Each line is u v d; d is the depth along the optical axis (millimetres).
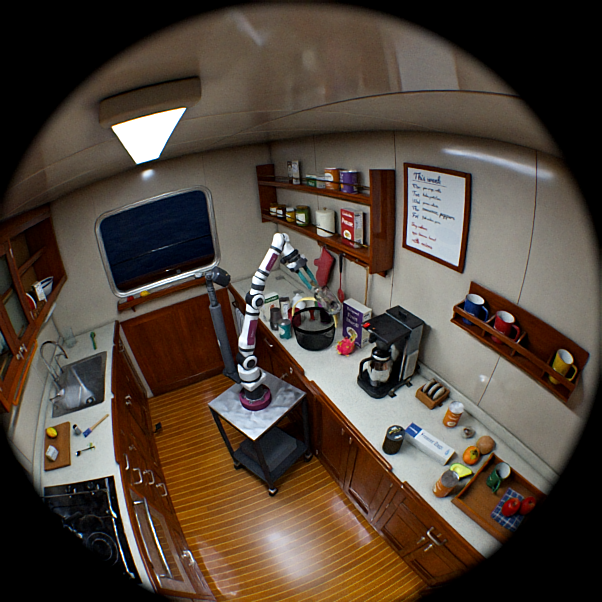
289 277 2484
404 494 865
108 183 1612
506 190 688
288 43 155
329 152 1484
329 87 331
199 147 1369
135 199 1783
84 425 1153
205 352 2650
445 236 1015
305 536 1401
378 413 1209
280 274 2551
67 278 1724
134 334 2223
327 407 1288
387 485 1053
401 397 1271
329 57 195
